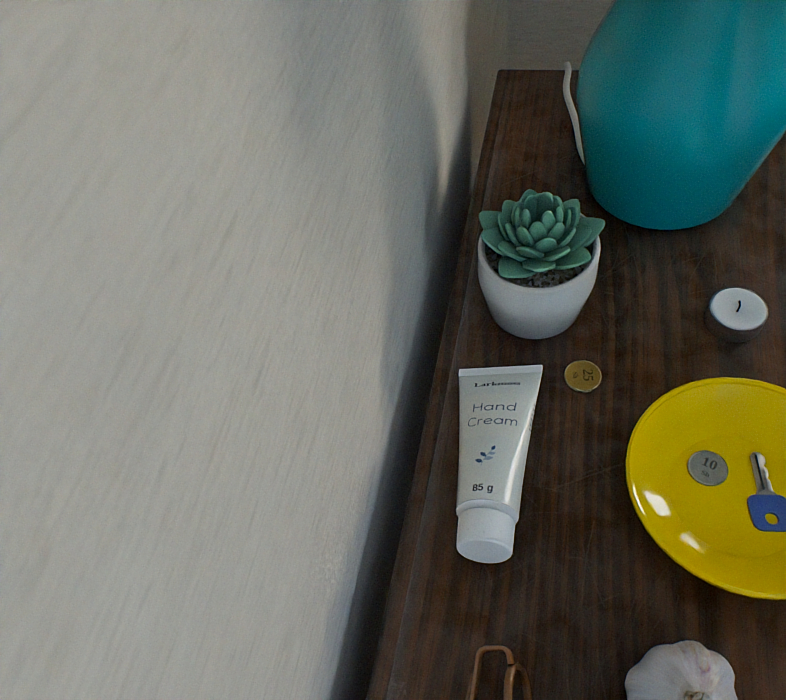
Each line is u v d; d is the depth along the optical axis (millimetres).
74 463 156
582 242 438
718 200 498
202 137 195
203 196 199
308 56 265
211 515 227
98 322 159
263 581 279
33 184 135
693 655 336
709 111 426
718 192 486
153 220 176
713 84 417
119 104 158
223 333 221
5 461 136
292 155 260
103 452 166
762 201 536
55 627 156
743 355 465
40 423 144
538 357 487
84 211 150
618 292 508
